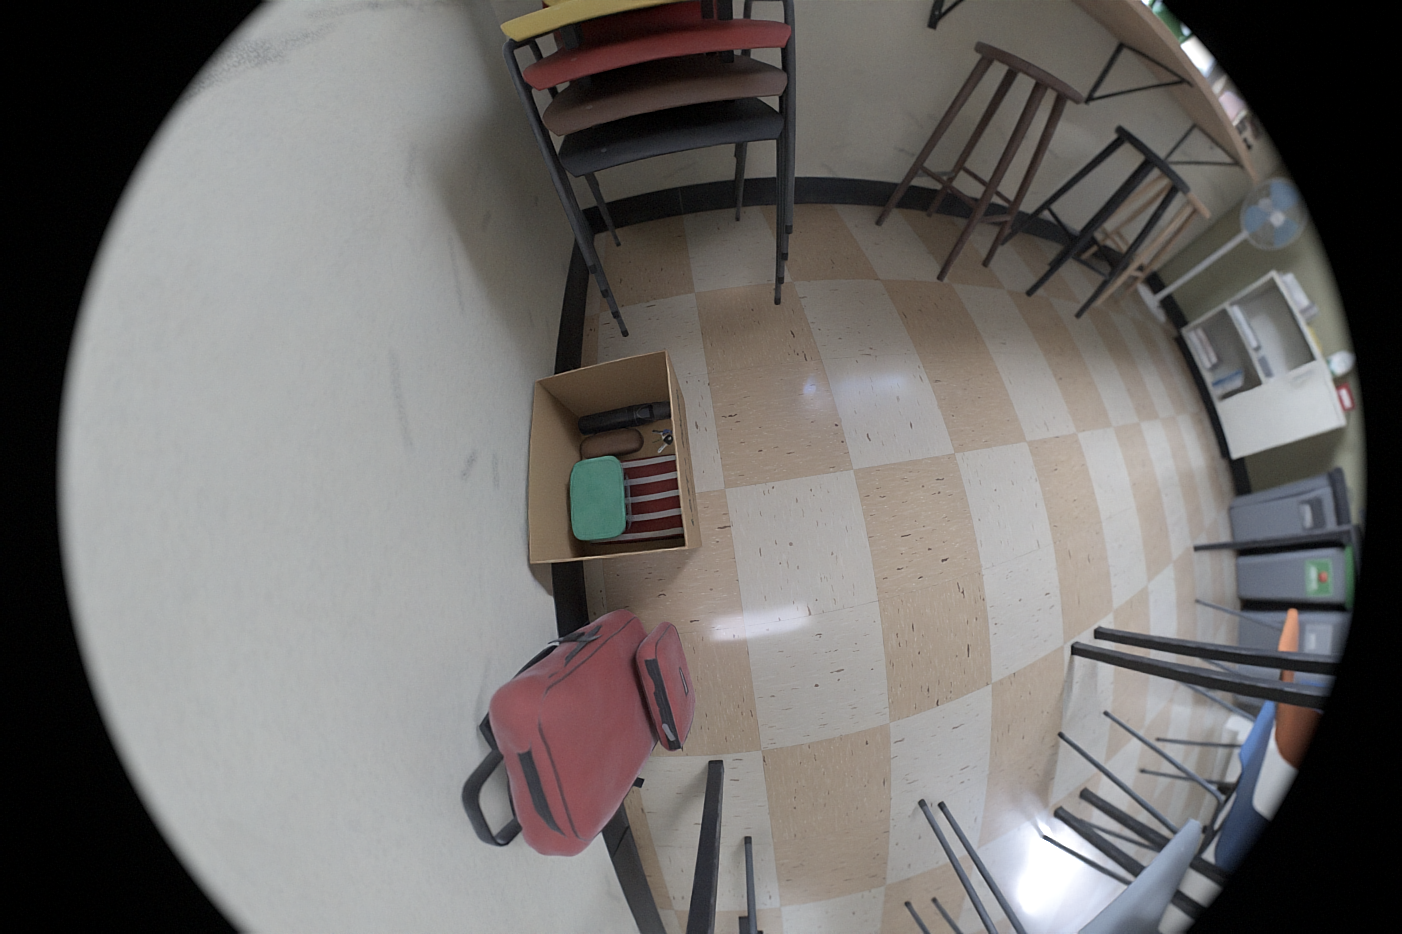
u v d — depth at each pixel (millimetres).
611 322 767
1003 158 346
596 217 828
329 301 141
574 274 735
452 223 284
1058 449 580
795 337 709
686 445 594
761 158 690
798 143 635
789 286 753
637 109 260
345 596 154
